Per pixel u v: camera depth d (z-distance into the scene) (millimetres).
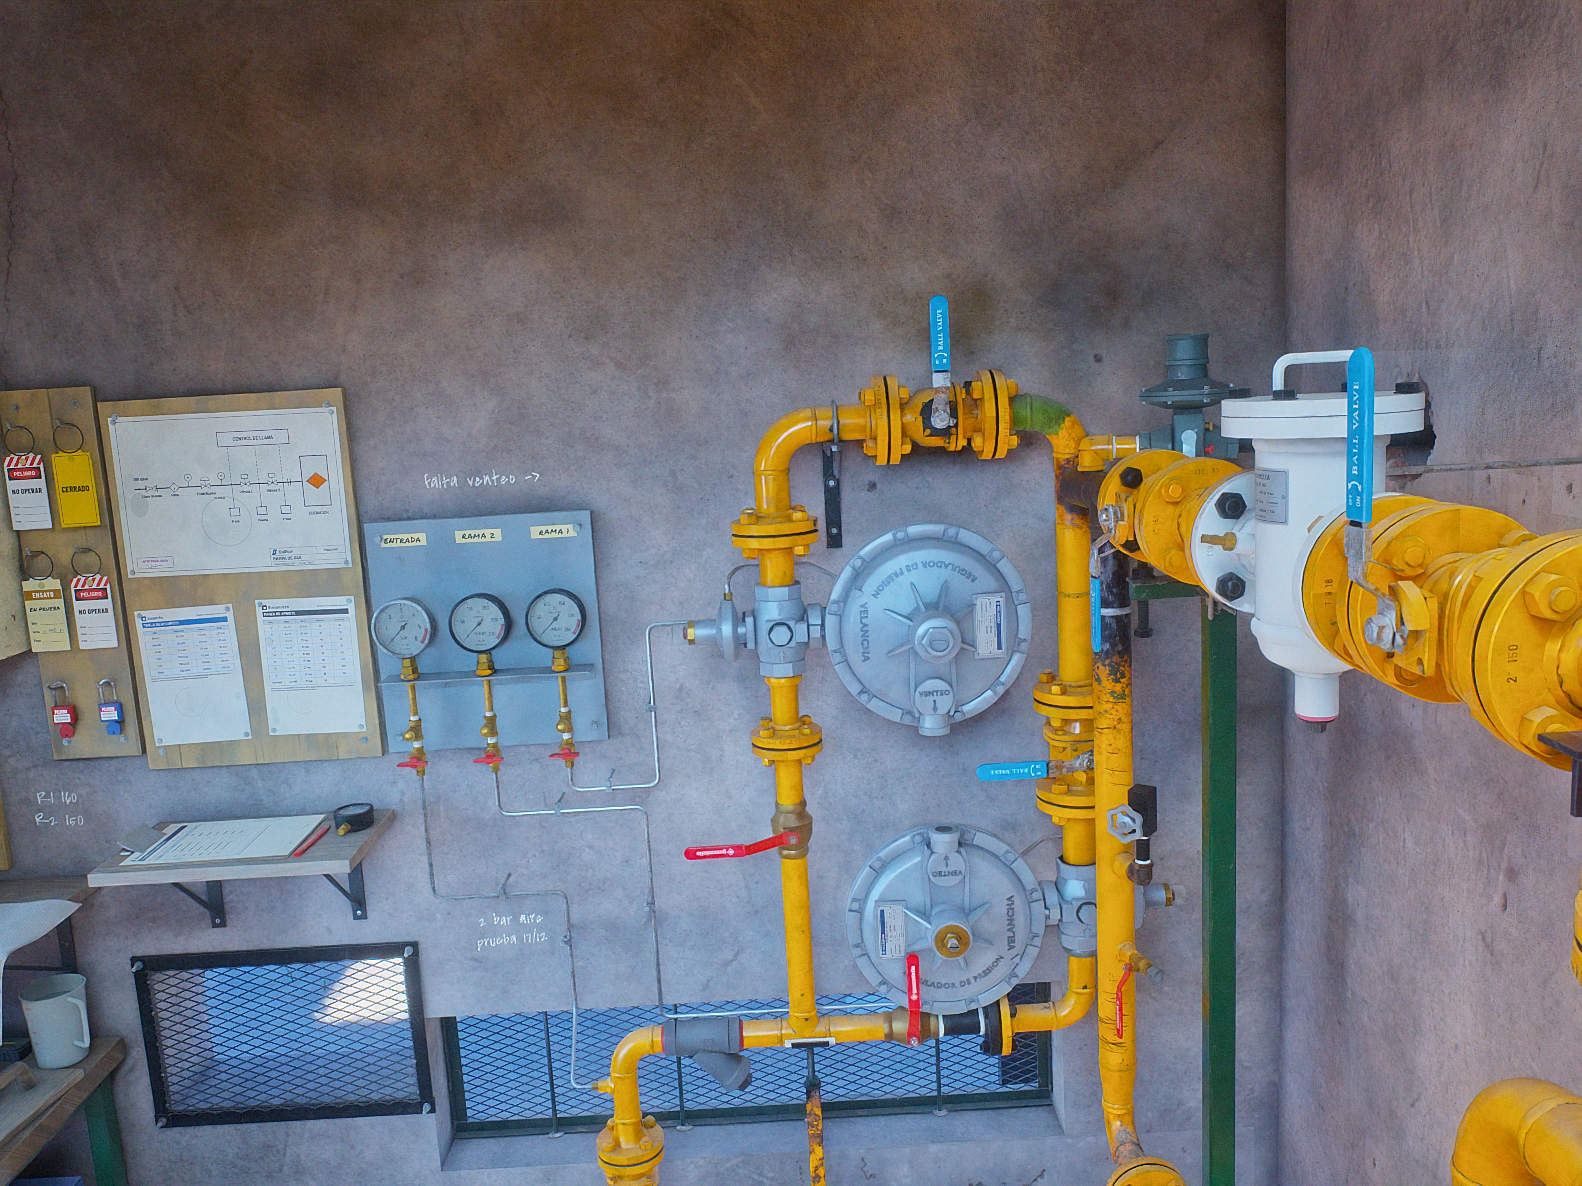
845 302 2342
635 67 2271
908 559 2161
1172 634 2449
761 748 2254
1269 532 1198
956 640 2079
